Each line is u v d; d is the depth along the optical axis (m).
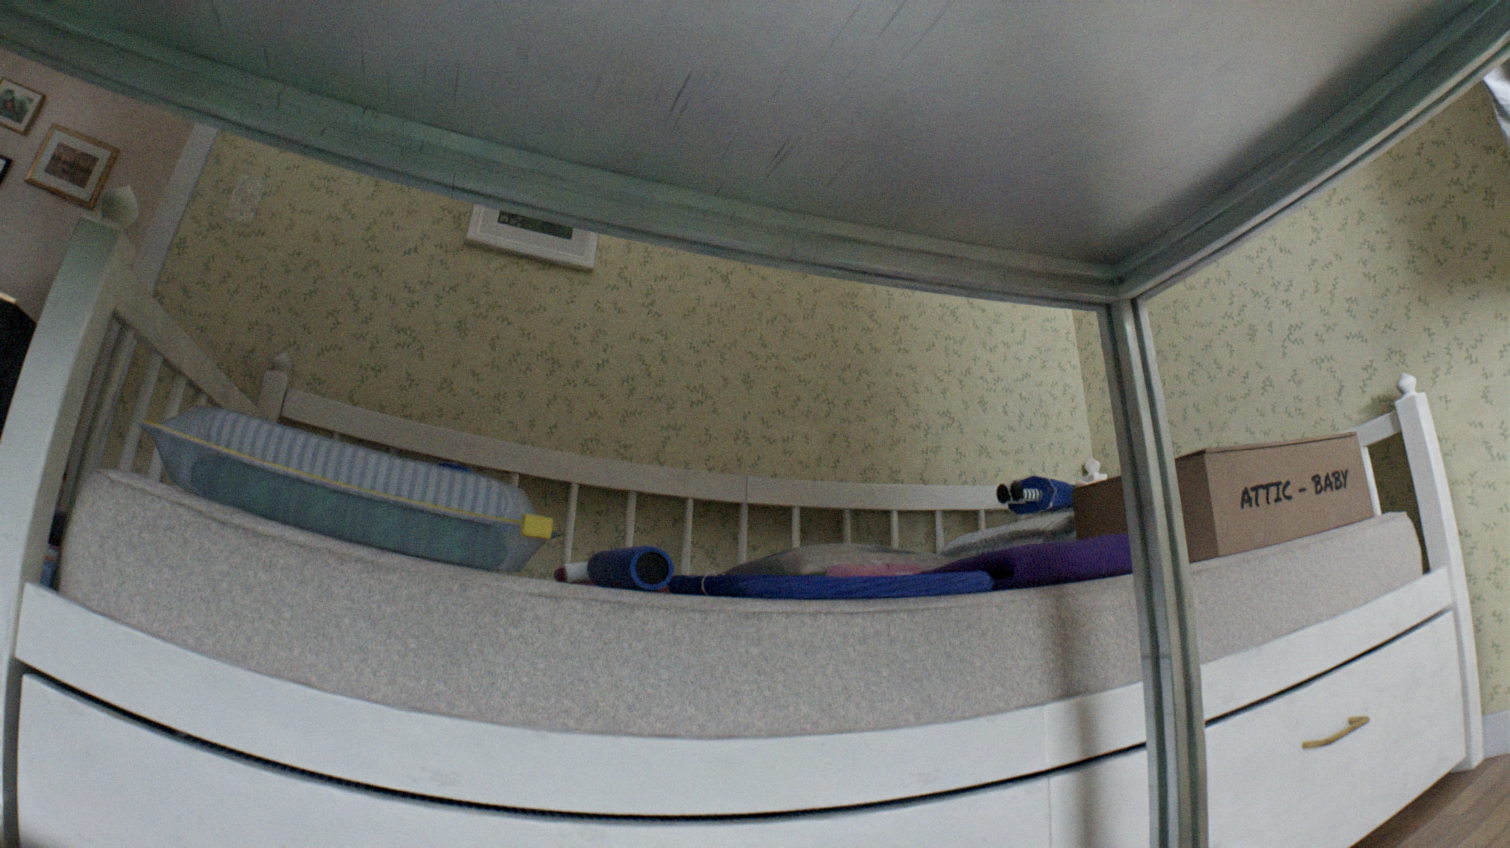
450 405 1.409
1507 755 0.549
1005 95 0.542
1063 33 0.492
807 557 1.141
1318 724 0.624
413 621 0.494
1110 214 0.683
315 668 0.431
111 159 2.453
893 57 0.511
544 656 0.517
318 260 1.471
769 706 0.550
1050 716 0.587
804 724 0.547
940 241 0.709
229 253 1.385
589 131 0.584
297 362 1.322
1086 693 0.628
